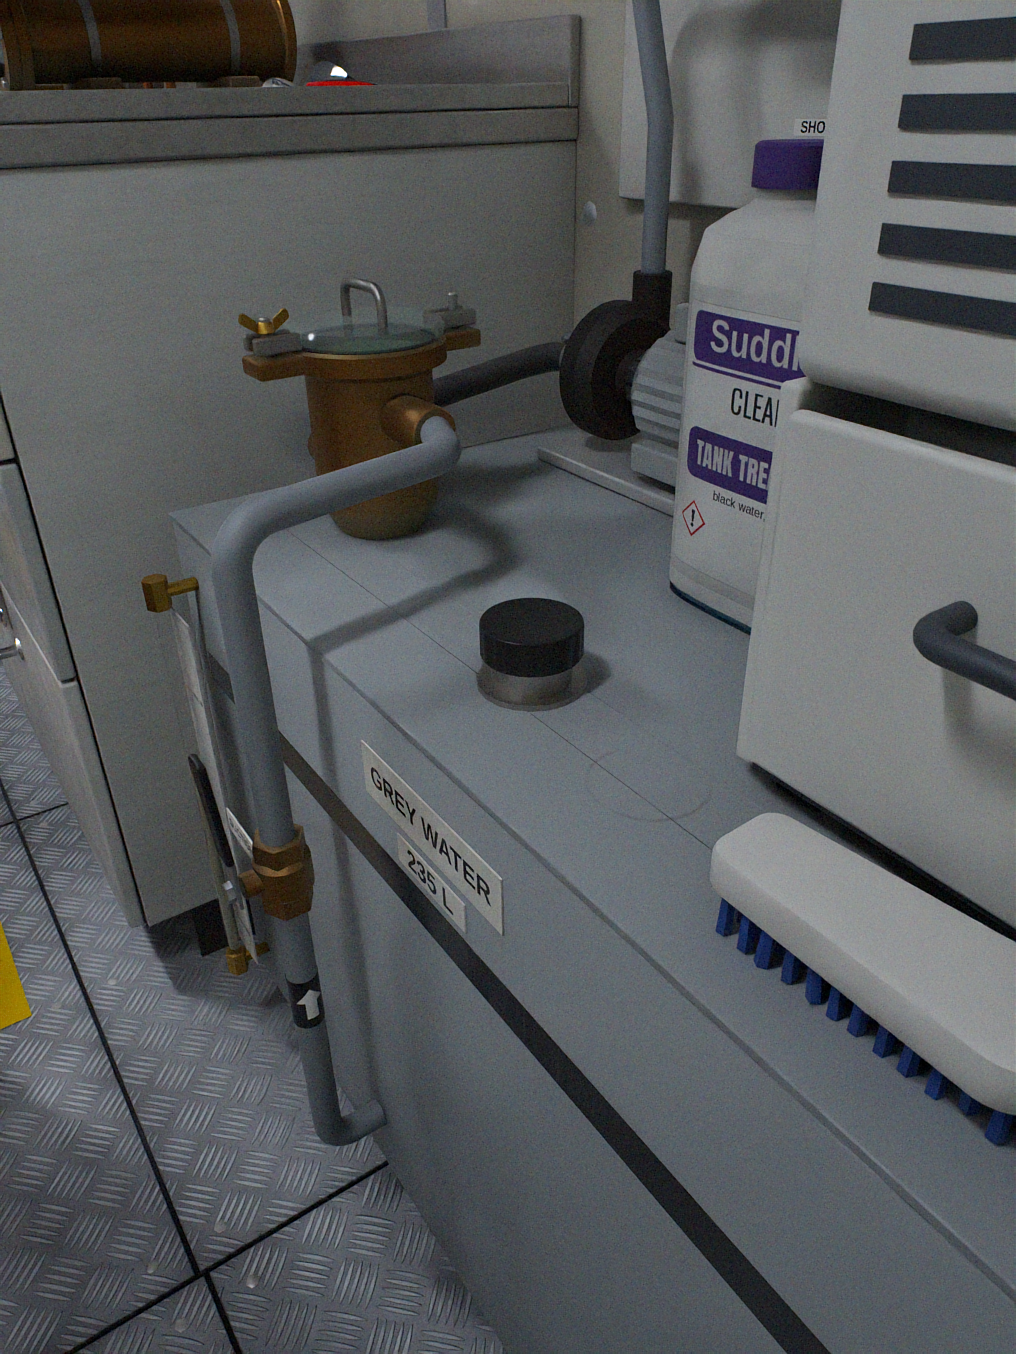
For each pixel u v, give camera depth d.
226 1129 1.022
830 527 0.409
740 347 0.584
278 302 0.944
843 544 0.406
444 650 0.649
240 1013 1.152
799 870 0.396
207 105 0.837
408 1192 0.896
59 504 0.908
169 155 0.837
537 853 0.476
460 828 0.545
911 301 0.358
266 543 0.811
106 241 0.841
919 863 0.424
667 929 0.430
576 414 0.917
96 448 0.906
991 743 0.376
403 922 0.676
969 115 0.322
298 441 1.014
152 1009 1.159
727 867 0.402
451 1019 0.654
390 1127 0.879
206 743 0.917
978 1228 0.315
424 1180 0.837
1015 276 0.326
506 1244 0.702
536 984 0.523
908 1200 0.327
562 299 1.122
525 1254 0.674
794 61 0.793
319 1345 0.843
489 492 0.905
